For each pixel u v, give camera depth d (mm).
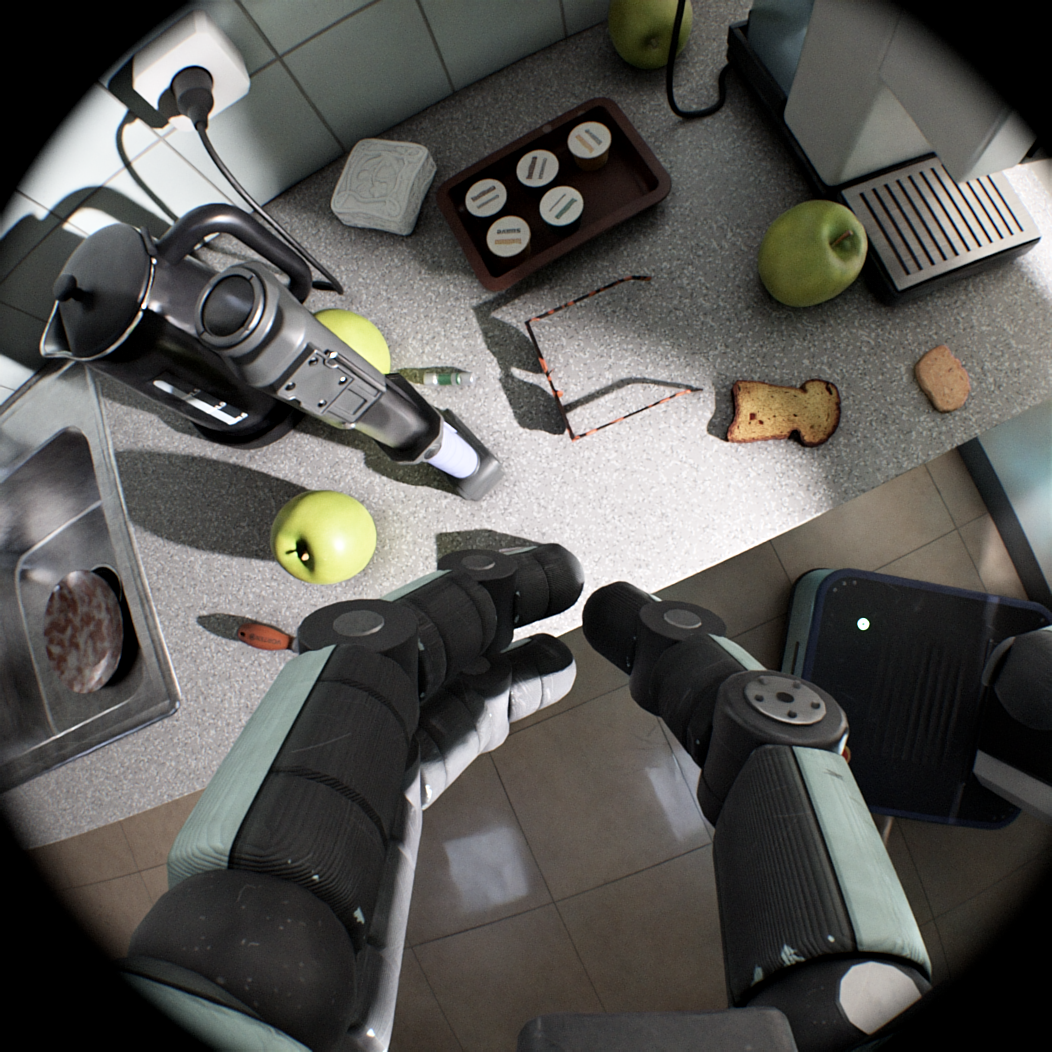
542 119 579
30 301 568
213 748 571
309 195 621
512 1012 1342
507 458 547
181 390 467
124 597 808
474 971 1370
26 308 573
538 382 549
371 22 478
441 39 528
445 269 579
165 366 435
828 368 504
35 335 618
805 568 1339
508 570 137
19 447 666
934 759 1013
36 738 773
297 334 217
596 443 534
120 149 470
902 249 463
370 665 91
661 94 559
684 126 551
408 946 1406
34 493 733
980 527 1274
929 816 1004
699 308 530
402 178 553
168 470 615
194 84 393
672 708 128
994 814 978
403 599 116
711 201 538
